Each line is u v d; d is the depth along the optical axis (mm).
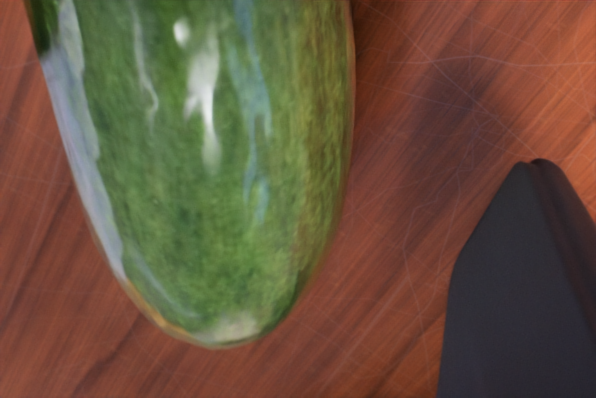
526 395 60
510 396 62
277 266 103
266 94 89
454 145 124
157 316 108
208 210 94
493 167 124
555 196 64
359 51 118
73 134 94
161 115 87
